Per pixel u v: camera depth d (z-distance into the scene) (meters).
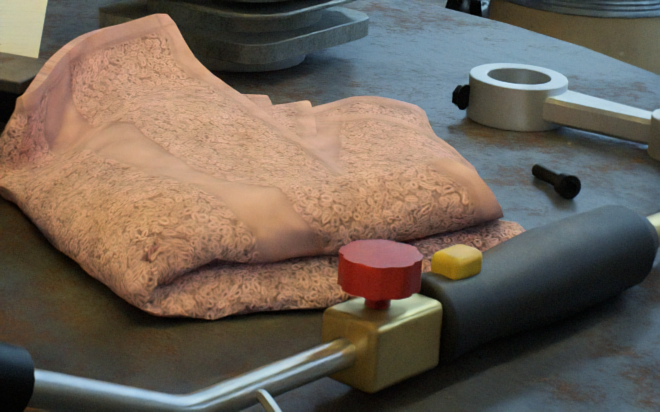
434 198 0.634
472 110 0.868
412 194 0.632
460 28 1.054
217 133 0.703
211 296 0.614
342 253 0.557
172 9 0.930
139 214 0.618
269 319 0.620
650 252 0.650
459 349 0.575
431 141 0.768
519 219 0.734
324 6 0.925
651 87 0.948
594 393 0.575
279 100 0.886
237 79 0.919
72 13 1.038
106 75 0.760
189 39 0.915
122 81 0.761
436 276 0.581
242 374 0.523
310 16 0.943
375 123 0.770
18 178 0.713
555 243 0.618
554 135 0.853
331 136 0.758
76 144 0.724
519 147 0.831
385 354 0.551
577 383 0.582
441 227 0.640
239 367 0.580
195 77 0.769
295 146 0.705
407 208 0.631
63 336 0.597
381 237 0.630
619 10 2.905
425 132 0.778
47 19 1.021
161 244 0.611
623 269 0.637
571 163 0.811
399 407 0.558
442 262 0.583
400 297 0.550
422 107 0.887
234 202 0.620
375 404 0.559
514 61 0.986
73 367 0.574
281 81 0.920
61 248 0.653
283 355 0.591
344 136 0.758
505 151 0.824
